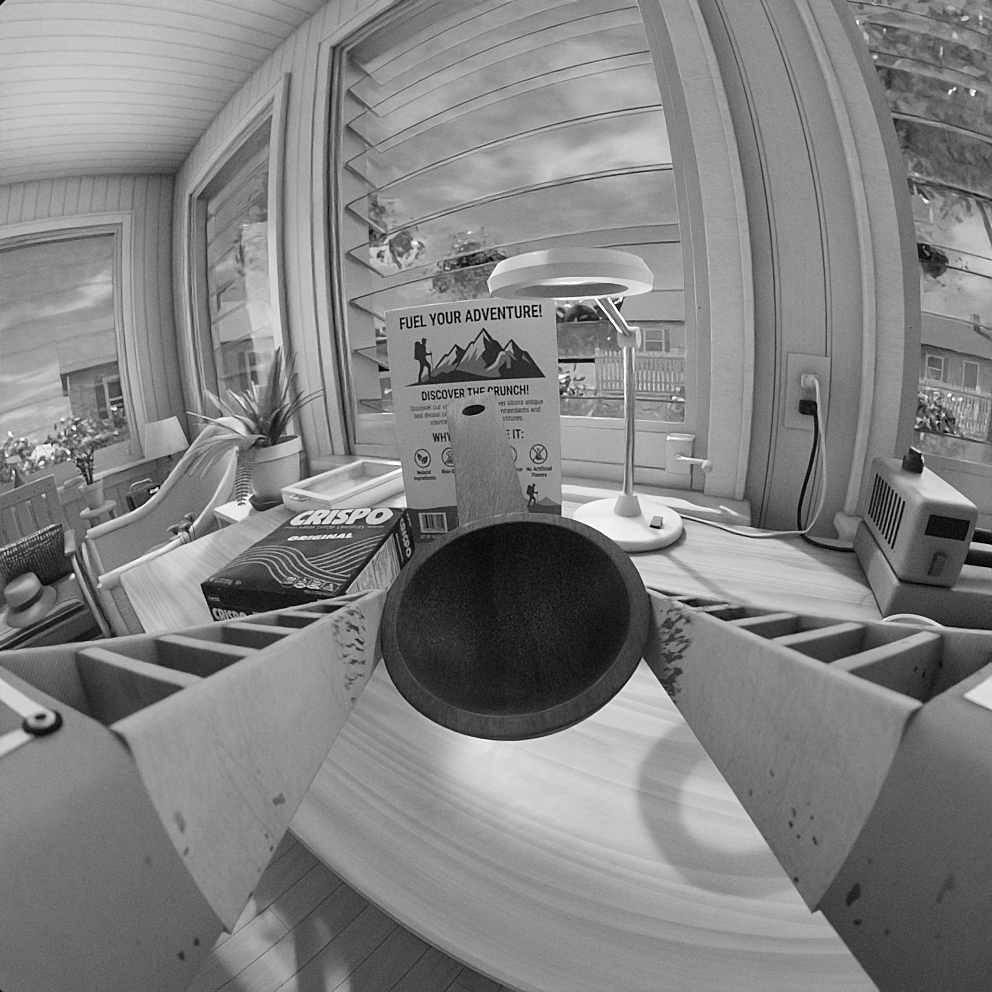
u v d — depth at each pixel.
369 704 0.278
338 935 0.465
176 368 1.706
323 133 0.753
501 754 0.234
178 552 0.543
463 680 0.092
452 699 0.081
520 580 0.111
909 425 0.421
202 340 1.488
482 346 0.453
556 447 0.484
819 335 0.458
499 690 0.091
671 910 0.121
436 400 0.481
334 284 0.920
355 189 0.878
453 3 0.530
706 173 0.440
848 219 0.365
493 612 0.109
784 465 0.549
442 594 0.105
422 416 0.489
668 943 0.104
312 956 0.404
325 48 0.640
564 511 0.625
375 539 0.416
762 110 0.357
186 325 1.490
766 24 0.262
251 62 0.755
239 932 0.408
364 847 0.166
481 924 0.126
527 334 0.443
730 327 0.515
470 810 0.194
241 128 0.914
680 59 0.364
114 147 0.827
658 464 0.673
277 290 1.014
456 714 0.069
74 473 1.286
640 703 0.264
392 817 0.188
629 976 0.091
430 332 0.453
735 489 0.587
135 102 0.645
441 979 0.398
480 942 0.116
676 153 0.469
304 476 1.221
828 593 0.346
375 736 0.248
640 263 0.256
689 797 0.184
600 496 0.652
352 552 0.382
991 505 0.350
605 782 0.206
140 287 1.402
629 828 0.173
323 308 0.939
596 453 0.728
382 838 0.173
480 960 0.107
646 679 0.287
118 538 1.109
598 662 0.086
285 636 0.052
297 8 0.560
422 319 0.448
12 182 0.527
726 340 0.525
